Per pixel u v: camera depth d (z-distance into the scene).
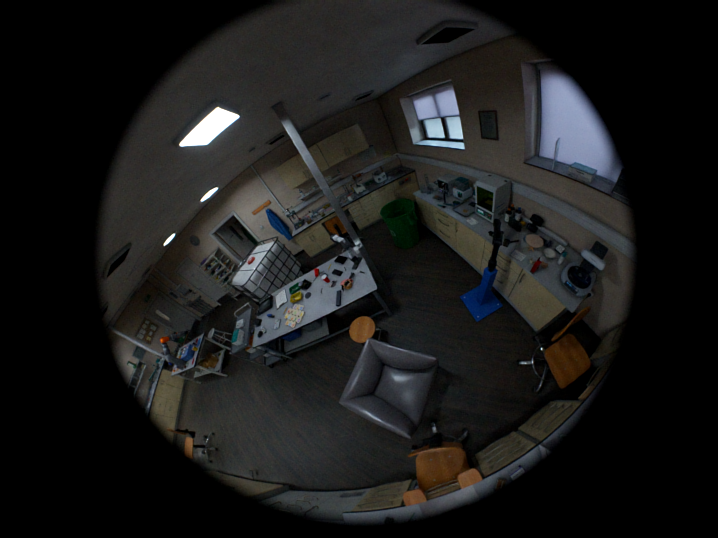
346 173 3.753
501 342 1.439
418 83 1.682
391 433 1.235
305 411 1.679
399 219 2.617
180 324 3.830
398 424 0.889
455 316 1.918
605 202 0.536
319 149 2.990
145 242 1.043
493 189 1.404
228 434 1.518
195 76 0.214
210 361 2.420
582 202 0.740
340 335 2.399
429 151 2.608
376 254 3.352
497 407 1.013
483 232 1.648
